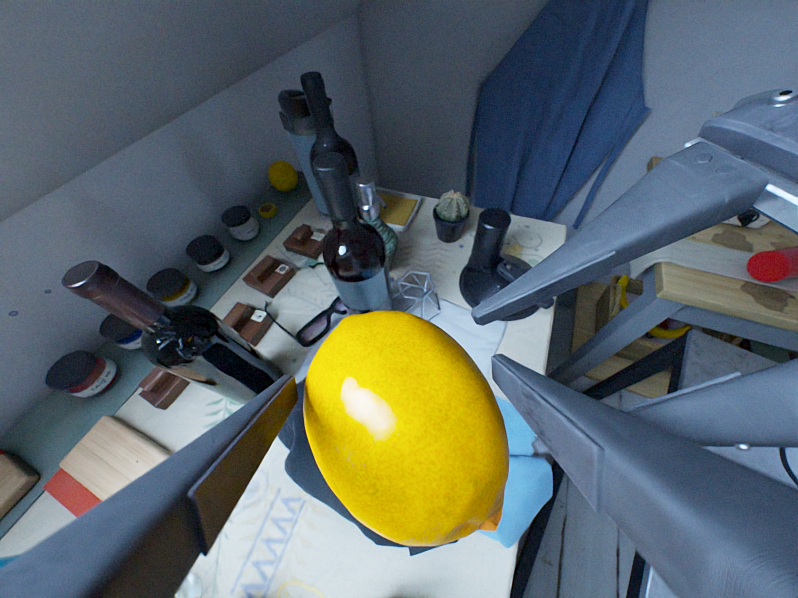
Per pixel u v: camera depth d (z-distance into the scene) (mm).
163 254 612
